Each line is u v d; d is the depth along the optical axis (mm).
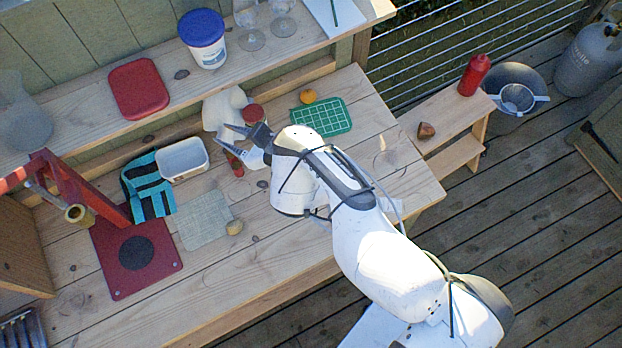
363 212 733
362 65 1770
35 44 947
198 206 1344
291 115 1461
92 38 1002
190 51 1099
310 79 1502
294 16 1139
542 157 2348
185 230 1316
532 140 2386
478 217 2225
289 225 1326
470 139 2122
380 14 1140
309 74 1474
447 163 2075
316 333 2020
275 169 869
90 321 1221
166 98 1034
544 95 2213
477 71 1768
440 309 667
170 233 1315
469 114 1898
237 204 1348
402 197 1354
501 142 2383
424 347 651
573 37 2645
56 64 1014
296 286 1884
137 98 1037
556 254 2182
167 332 1209
